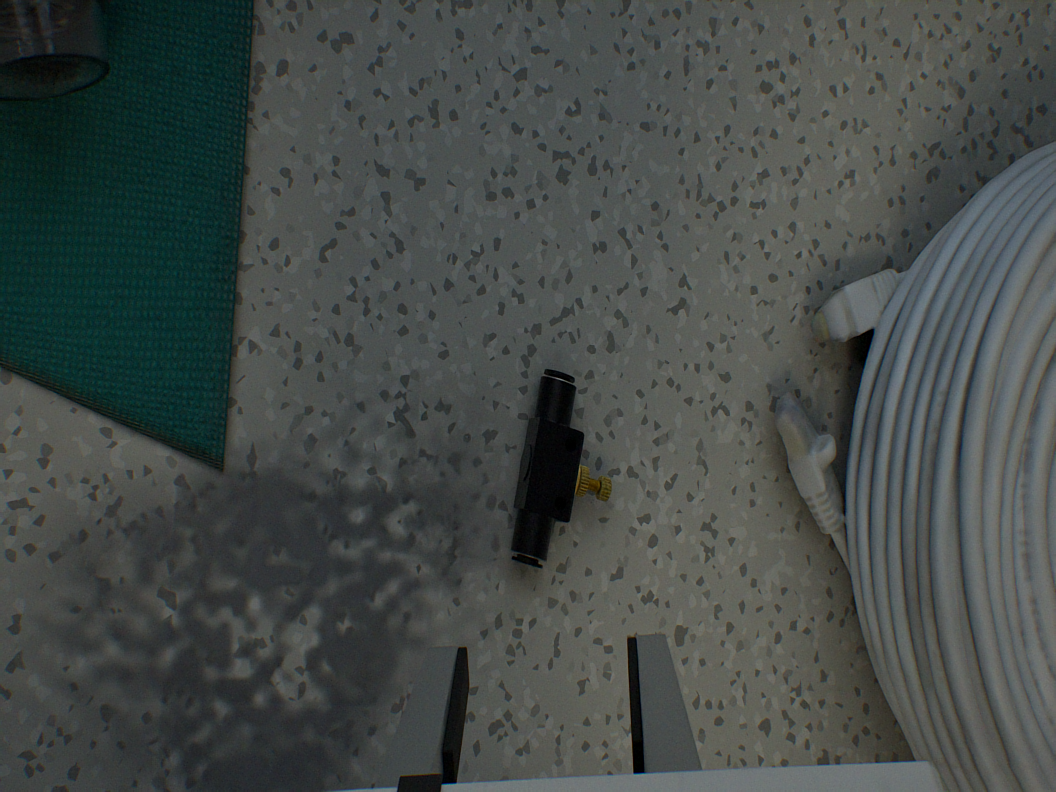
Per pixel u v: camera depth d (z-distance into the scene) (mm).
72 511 321
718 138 382
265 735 334
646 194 374
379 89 349
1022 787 344
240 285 336
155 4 328
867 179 398
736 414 381
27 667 317
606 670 365
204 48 331
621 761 366
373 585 344
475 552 354
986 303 348
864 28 399
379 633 344
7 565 316
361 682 342
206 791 329
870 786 179
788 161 389
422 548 349
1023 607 346
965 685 343
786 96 389
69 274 320
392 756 239
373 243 347
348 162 346
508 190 360
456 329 354
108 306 323
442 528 351
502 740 355
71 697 320
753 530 382
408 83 352
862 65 398
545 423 351
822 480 376
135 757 324
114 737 323
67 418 321
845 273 394
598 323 368
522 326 360
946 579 341
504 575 356
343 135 345
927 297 369
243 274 336
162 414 327
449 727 253
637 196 373
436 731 246
